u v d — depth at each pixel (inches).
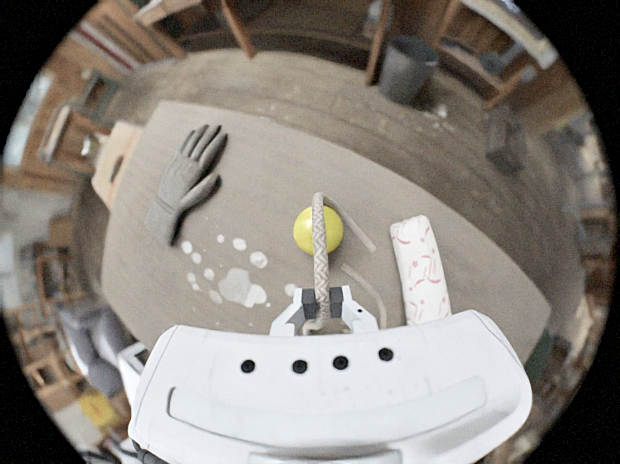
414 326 3.03
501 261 8.83
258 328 10.81
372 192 10.03
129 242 12.26
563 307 25.82
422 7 18.29
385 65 28.72
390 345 2.76
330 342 3.04
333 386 2.27
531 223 31.95
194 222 11.29
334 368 2.55
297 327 4.45
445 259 9.50
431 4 15.49
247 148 10.86
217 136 11.13
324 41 39.68
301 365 2.65
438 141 36.63
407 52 26.16
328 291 4.70
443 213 9.51
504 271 8.77
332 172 10.28
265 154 10.72
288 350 2.95
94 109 46.73
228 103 42.99
